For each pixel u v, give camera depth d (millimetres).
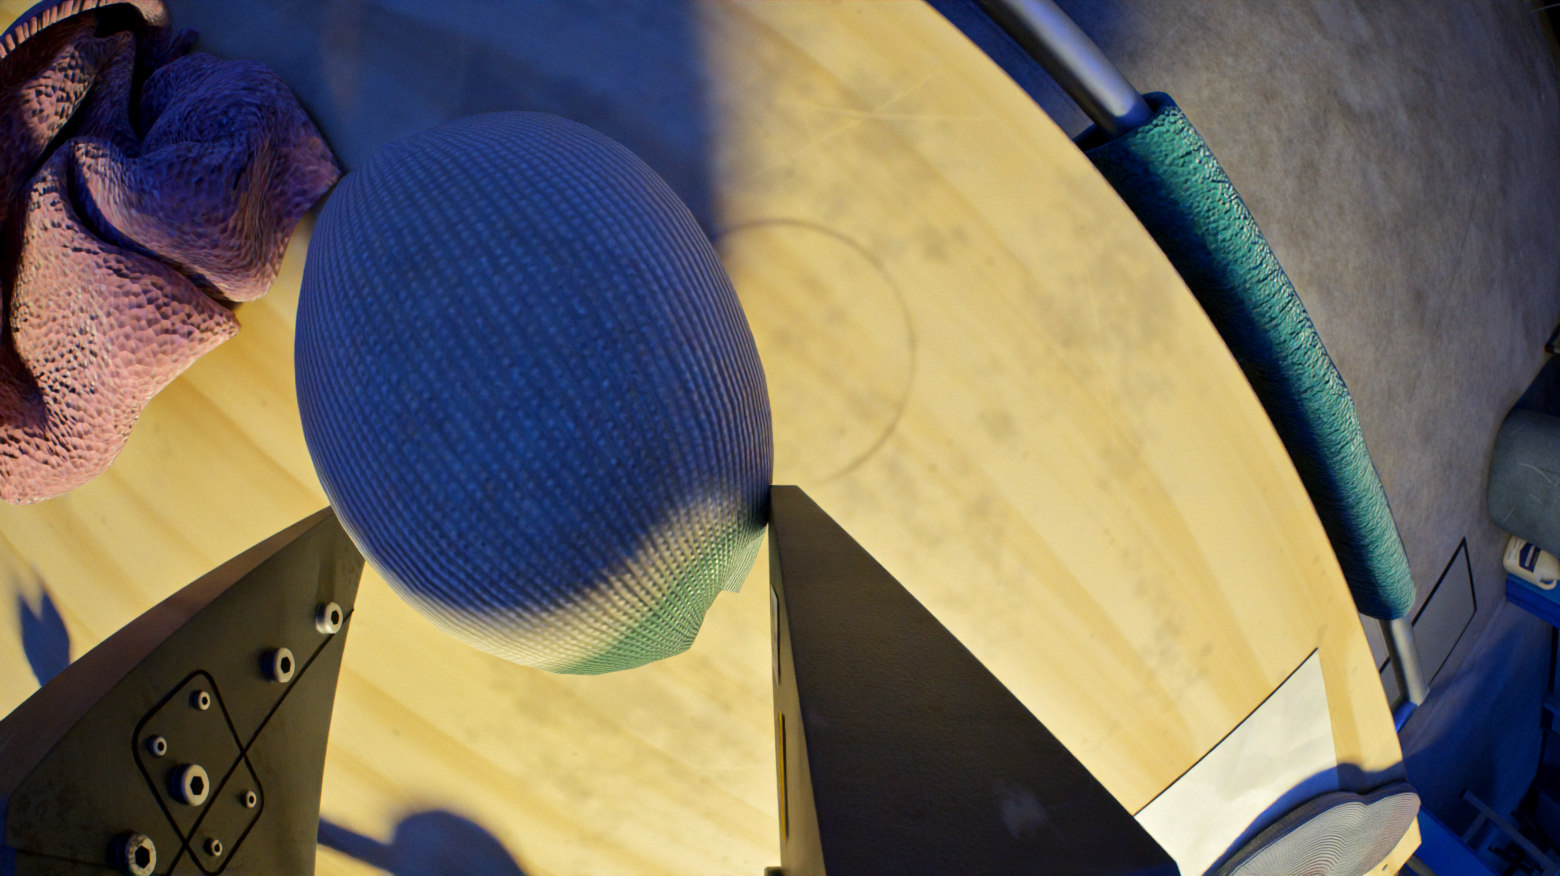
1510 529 1367
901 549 164
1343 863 281
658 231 79
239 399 113
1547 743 2487
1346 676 226
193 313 83
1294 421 254
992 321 144
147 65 52
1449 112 838
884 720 53
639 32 101
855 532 160
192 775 54
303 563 86
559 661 102
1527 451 1188
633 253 76
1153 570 182
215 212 69
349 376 67
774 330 137
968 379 149
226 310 95
